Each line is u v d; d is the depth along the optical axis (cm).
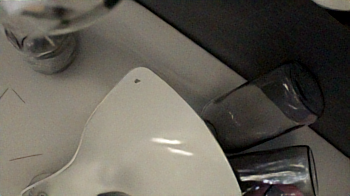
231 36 25.6
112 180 24.2
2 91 27.1
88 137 23.4
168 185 25.0
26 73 27.6
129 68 28.8
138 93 22.0
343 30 17.5
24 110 27.2
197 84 29.5
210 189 23.7
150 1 28.5
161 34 29.6
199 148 23.8
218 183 23.5
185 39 29.8
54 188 26.2
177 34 29.8
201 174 24.1
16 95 27.3
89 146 23.7
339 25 17.4
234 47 26.8
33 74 27.7
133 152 24.6
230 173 23.1
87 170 24.2
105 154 24.3
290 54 22.8
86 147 23.6
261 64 26.5
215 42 28.0
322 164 30.2
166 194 25.1
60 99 27.7
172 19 29.0
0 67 27.3
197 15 25.9
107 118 23.0
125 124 23.5
